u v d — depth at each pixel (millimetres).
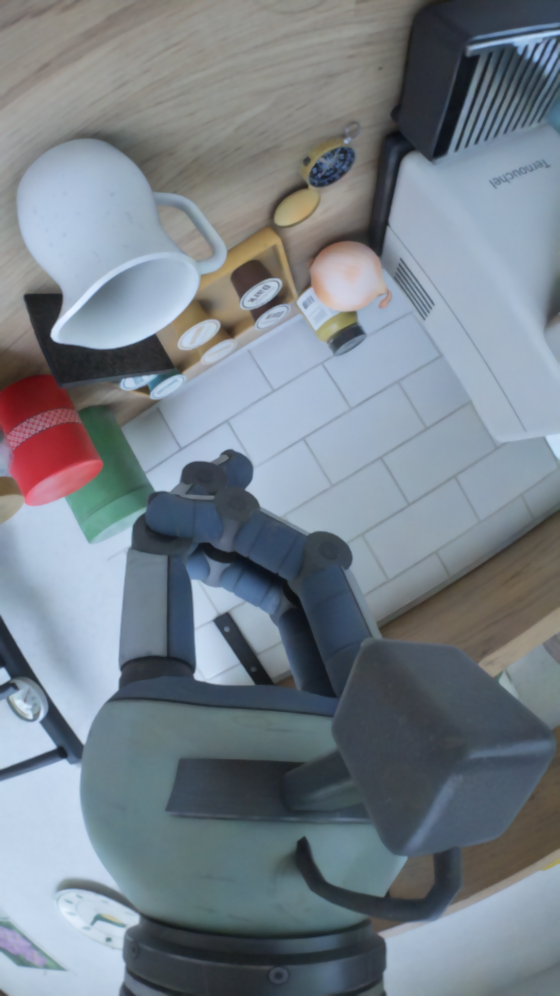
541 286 249
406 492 556
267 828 66
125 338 200
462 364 403
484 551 550
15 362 295
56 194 145
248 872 59
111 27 103
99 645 599
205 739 79
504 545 556
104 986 639
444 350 426
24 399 317
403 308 550
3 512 263
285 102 195
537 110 214
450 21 134
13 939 650
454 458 550
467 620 431
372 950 52
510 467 545
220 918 54
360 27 151
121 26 105
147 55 126
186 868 60
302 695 96
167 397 572
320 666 131
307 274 452
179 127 180
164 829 66
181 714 83
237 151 221
